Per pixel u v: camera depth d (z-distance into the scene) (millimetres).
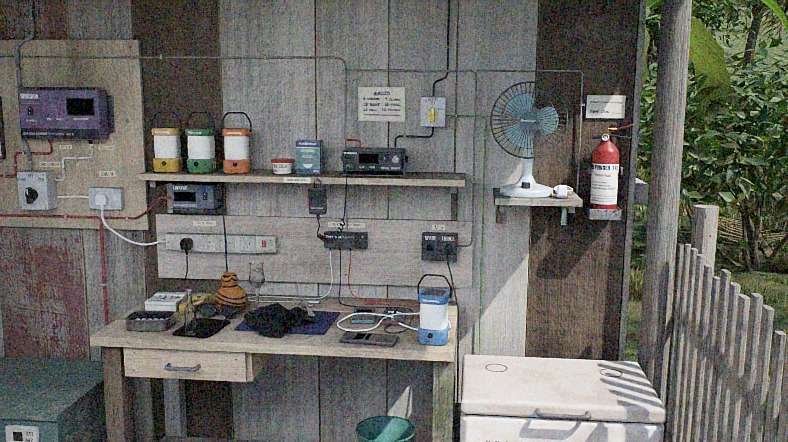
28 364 2821
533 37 2602
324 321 2510
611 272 2711
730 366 2094
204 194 2710
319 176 2560
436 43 2639
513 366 2569
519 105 2464
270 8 2679
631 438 2258
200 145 2619
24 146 2816
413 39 2645
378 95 2682
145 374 2374
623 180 2652
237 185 2803
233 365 2337
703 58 7237
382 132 2712
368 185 2751
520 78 2630
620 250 2694
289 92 2723
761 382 1853
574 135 2643
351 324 2495
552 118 2448
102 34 2760
